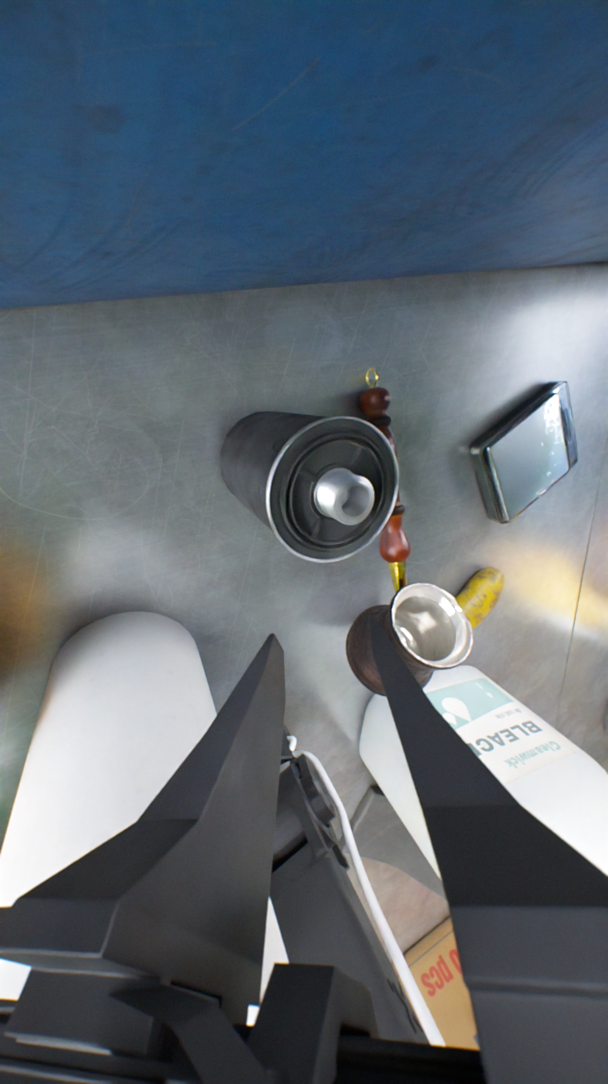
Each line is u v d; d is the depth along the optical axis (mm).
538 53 78
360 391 317
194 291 234
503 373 373
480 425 382
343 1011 57
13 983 113
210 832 80
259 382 282
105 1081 61
